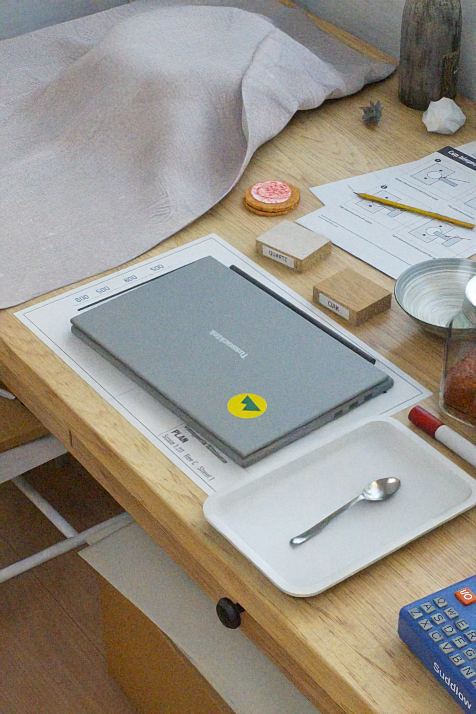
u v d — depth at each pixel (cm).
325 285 181.5
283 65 214.3
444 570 146.2
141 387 168.7
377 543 148.9
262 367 168.4
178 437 162.5
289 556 147.6
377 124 218.2
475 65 228.1
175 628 202.7
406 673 135.8
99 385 169.9
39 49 238.9
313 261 188.4
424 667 136.4
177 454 160.3
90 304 182.6
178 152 204.0
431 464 156.7
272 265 189.1
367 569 146.4
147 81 209.5
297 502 153.8
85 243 193.5
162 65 210.5
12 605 245.4
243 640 200.8
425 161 209.0
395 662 136.9
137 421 164.7
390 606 142.4
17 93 226.9
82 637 239.7
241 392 164.8
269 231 191.3
